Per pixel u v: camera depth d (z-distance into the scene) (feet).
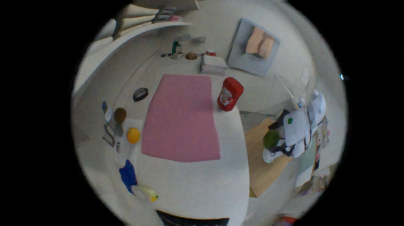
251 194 1.261
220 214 0.600
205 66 1.936
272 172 1.470
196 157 1.093
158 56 2.474
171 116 1.343
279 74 3.355
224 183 0.960
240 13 1.106
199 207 0.681
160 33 1.601
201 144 1.203
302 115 0.535
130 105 1.286
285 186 2.851
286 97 4.564
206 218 0.515
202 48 2.727
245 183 0.974
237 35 2.147
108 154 0.488
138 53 1.261
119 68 0.785
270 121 2.301
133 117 1.189
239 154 1.223
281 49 2.153
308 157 2.673
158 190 0.715
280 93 4.351
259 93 4.458
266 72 3.307
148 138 1.077
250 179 1.376
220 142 1.282
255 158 1.649
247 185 0.955
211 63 1.907
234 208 0.687
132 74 1.385
